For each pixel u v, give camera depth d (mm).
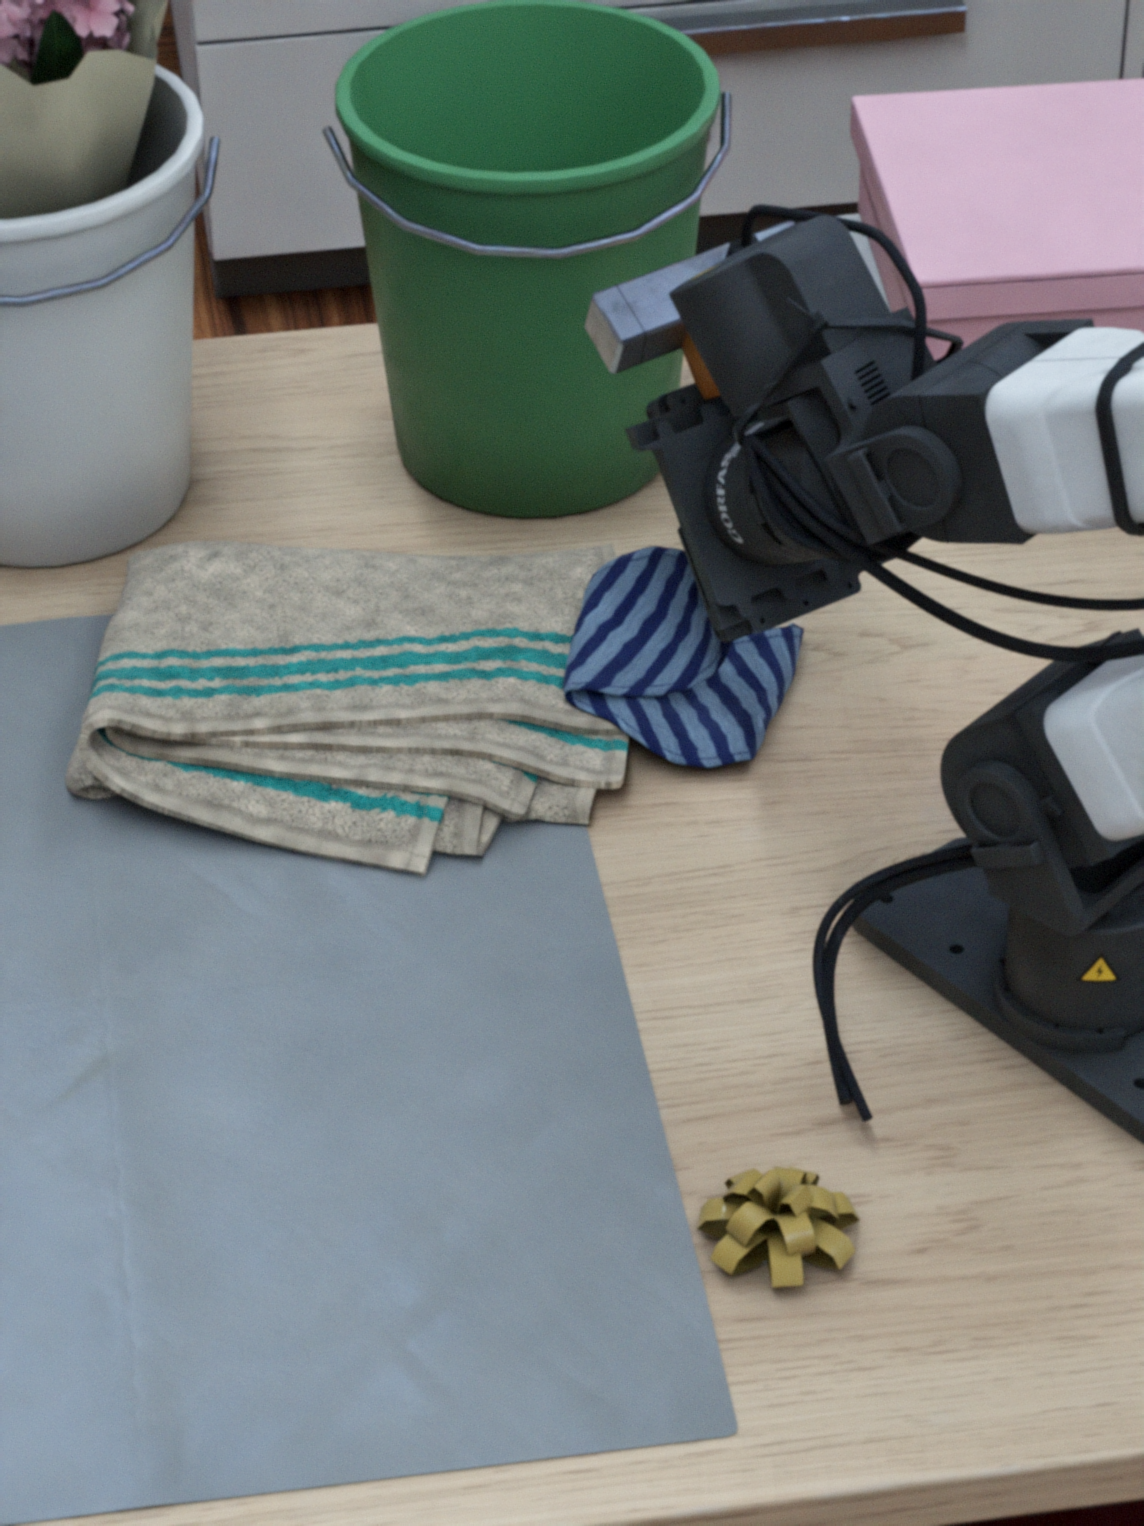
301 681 1548
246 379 1794
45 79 1532
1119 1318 1297
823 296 1319
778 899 1479
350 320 3216
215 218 3131
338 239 3162
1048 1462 1246
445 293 1616
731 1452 1251
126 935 1465
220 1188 1353
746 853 1502
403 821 1501
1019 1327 1294
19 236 1538
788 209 1370
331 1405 1269
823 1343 1289
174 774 1518
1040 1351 1285
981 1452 1249
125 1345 1291
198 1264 1323
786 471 1335
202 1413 1267
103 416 1620
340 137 3102
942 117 1741
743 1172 1341
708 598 1446
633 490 1706
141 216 1569
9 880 1494
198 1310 1305
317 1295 1310
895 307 1702
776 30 3074
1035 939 1373
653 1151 1365
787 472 1335
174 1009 1430
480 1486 1240
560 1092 1391
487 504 1691
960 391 1263
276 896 1484
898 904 1459
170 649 1562
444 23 1683
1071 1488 1254
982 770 1333
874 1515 1246
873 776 1541
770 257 1316
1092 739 1300
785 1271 1303
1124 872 1360
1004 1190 1348
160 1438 1257
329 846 1500
